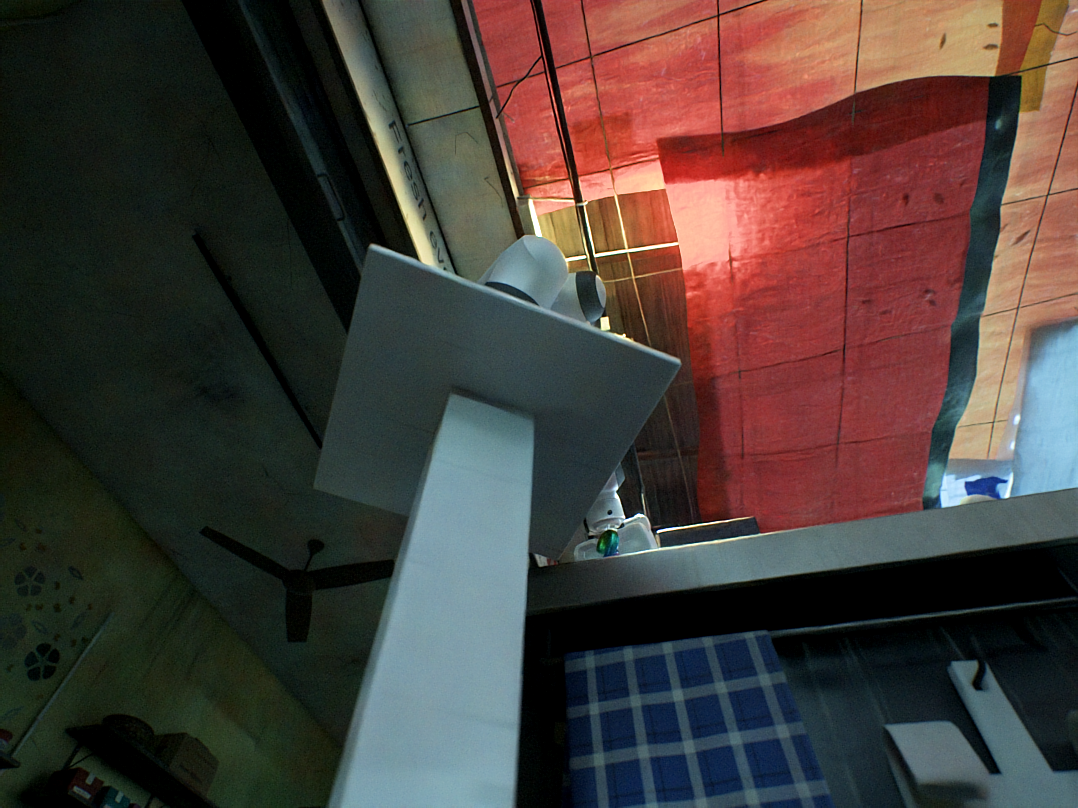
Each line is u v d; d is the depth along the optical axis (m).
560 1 1.921
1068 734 0.593
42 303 2.774
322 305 2.722
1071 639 0.659
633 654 0.698
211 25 1.805
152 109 2.269
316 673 4.529
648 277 2.618
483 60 2.045
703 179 2.186
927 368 2.602
